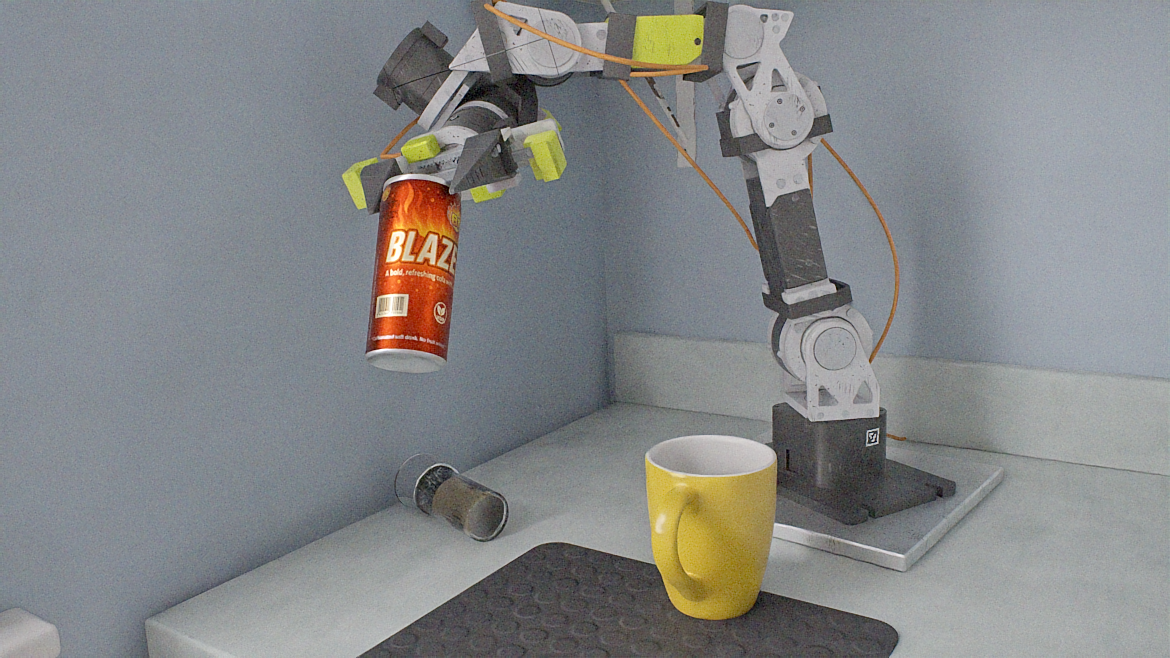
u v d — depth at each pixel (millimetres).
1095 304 867
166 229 670
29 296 594
